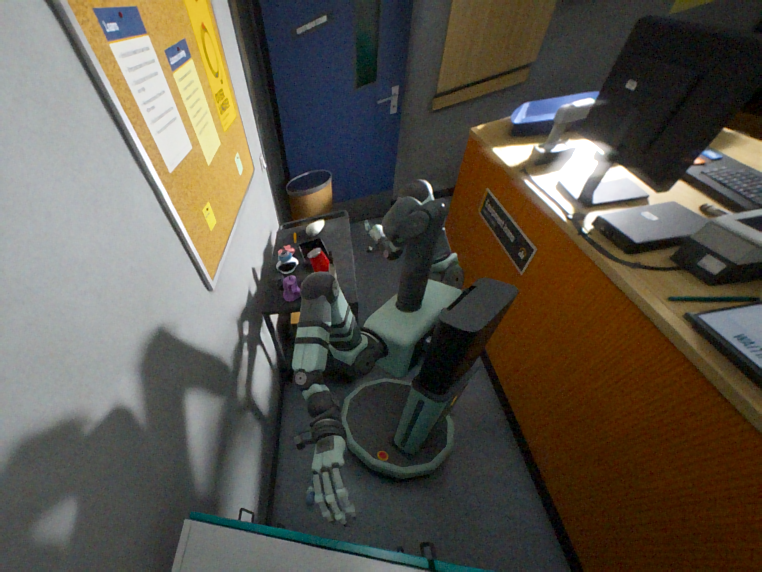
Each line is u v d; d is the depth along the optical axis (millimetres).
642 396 756
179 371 746
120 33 579
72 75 481
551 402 1093
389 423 1366
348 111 2218
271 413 1638
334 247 1476
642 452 764
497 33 1817
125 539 539
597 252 859
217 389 962
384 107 2161
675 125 746
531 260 1161
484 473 1314
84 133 498
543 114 1420
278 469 1634
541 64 1940
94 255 505
